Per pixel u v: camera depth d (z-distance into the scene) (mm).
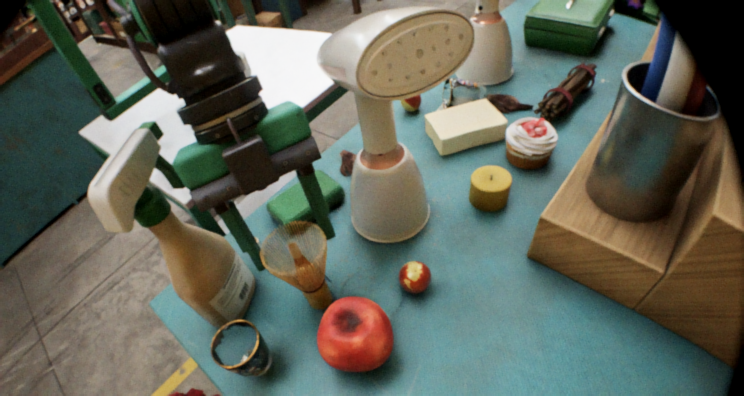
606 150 292
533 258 385
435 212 457
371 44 225
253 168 264
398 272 416
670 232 295
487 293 378
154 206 293
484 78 587
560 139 486
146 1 206
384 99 246
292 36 890
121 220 266
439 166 504
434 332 365
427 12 225
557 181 444
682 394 276
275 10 2931
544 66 600
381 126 344
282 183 1275
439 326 368
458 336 358
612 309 337
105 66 3767
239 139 260
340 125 1967
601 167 306
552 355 326
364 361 309
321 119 2043
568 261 350
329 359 318
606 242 304
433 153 522
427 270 369
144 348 1380
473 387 326
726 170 227
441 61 247
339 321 321
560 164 460
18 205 1860
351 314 324
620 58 578
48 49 1599
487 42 545
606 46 608
